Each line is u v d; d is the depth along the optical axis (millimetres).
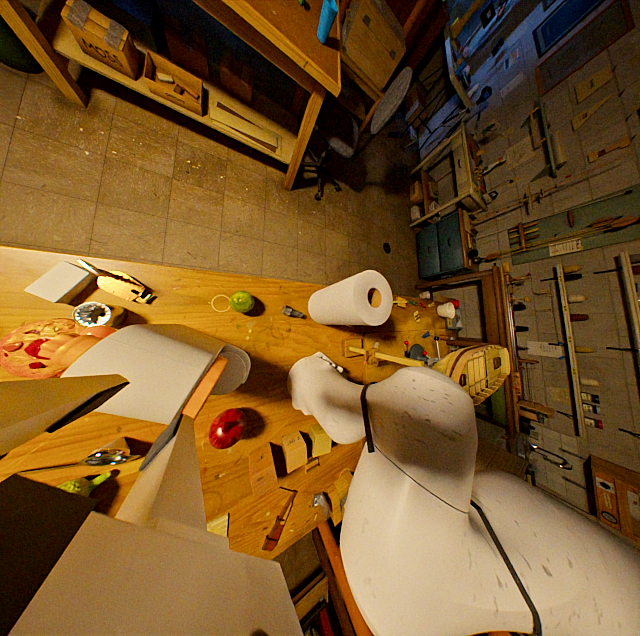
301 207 1411
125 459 259
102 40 643
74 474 247
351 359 563
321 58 671
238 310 363
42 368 228
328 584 960
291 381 423
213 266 1035
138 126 890
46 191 705
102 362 150
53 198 715
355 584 126
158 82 808
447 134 2154
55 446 240
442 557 117
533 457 1532
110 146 825
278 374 432
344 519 163
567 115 1421
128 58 705
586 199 1333
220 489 344
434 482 136
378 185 2020
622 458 1158
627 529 1014
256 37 604
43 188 702
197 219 1008
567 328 1322
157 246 898
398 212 2198
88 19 623
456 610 107
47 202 705
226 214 1098
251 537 364
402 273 2113
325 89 746
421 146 2631
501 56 1826
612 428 1199
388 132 2266
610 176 1238
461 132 1734
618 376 1189
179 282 340
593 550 121
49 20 631
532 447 1480
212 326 364
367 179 1917
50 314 249
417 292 2264
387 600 113
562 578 112
